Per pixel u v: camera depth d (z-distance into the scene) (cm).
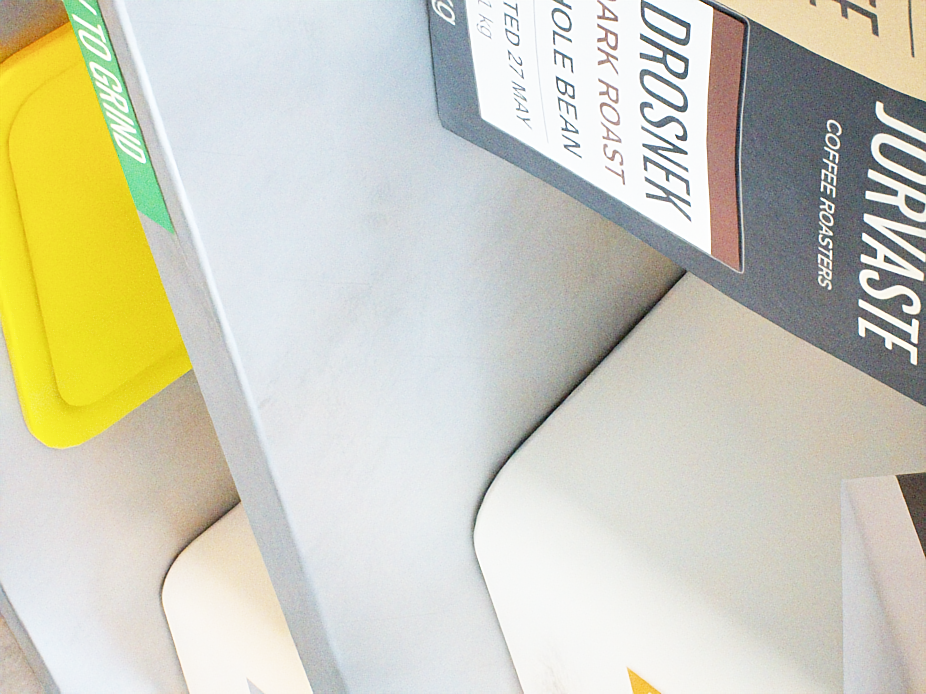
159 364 133.7
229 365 75.6
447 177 79.3
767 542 87.0
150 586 146.0
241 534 146.7
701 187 67.4
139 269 128.3
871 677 11.6
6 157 115.1
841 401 90.5
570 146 71.5
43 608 138.2
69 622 141.0
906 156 59.7
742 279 69.1
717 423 91.2
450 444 88.7
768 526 87.5
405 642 94.0
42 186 118.6
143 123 66.7
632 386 93.3
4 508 130.5
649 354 94.1
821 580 85.4
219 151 69.0
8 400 126.2
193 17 65.1
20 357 123.5
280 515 82.6
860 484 12.2
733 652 84.6
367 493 85.7
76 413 129.8
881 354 66.0
